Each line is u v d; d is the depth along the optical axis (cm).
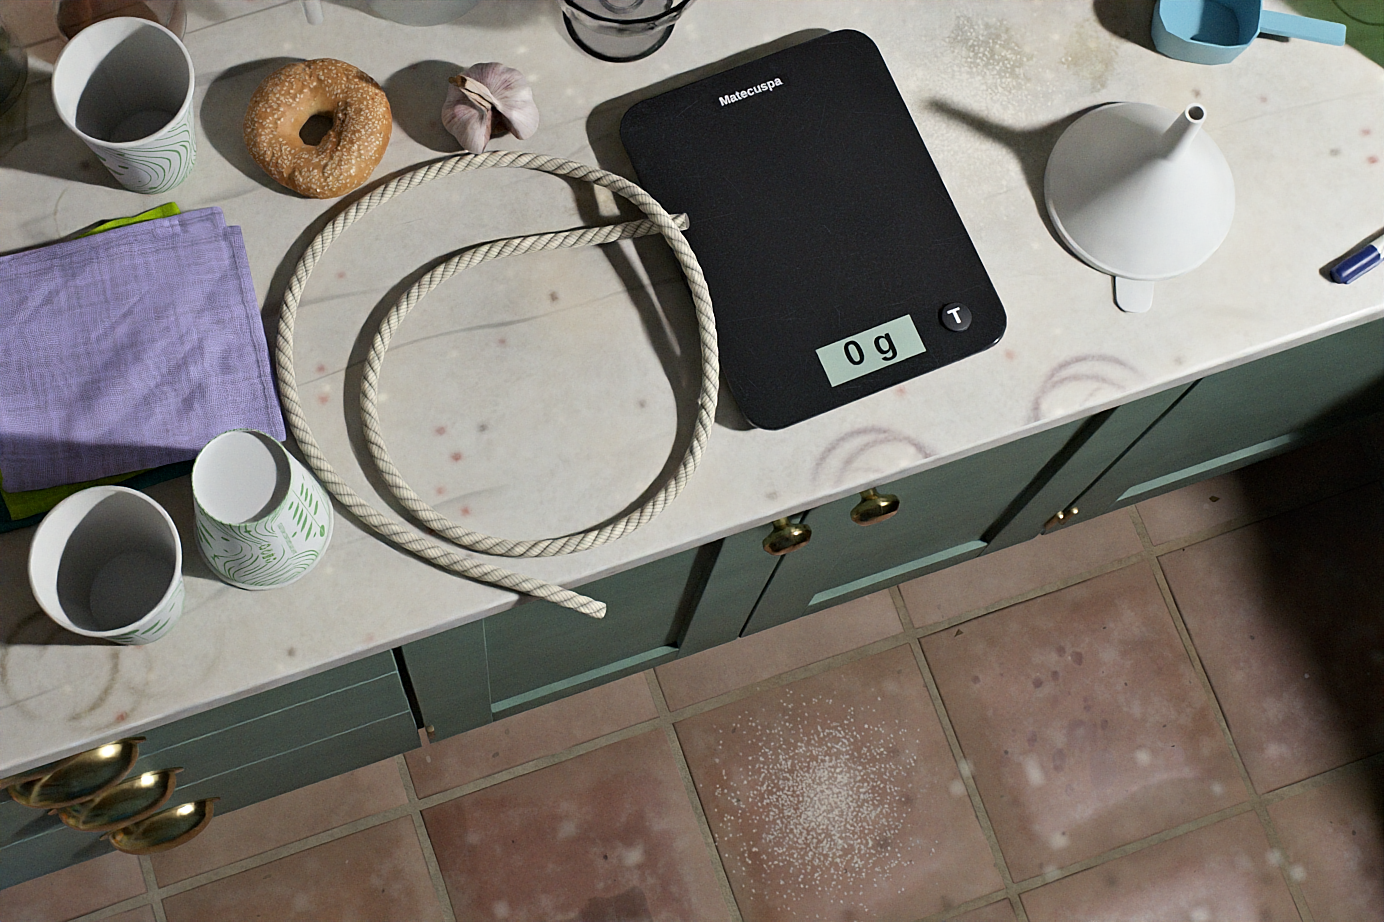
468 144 134.1
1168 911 209.9
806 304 132.0
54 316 131.3
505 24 139.5
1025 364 132.9
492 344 132.6
